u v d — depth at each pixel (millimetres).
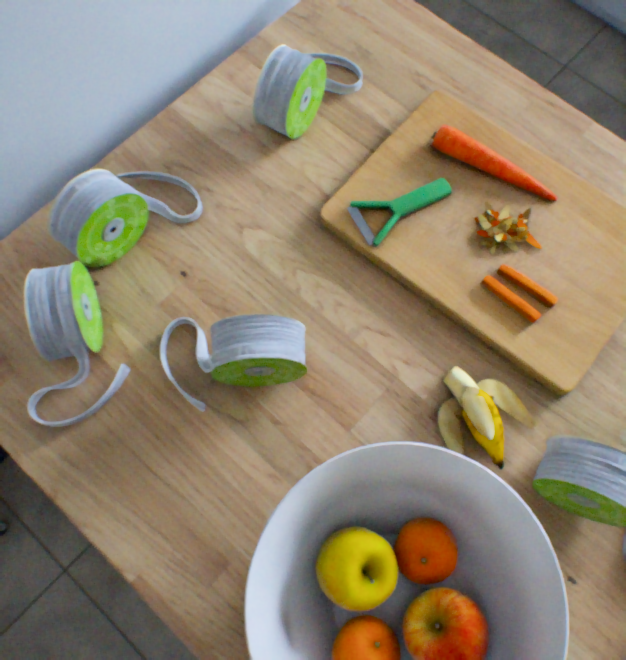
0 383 744
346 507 659
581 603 666
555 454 651
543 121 880
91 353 758
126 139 951
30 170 847
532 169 826
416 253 783
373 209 804
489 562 644
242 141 865
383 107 886
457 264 778
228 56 1008
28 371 750
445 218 800
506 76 907
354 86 885
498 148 837
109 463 713
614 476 613
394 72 908
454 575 665
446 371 753
